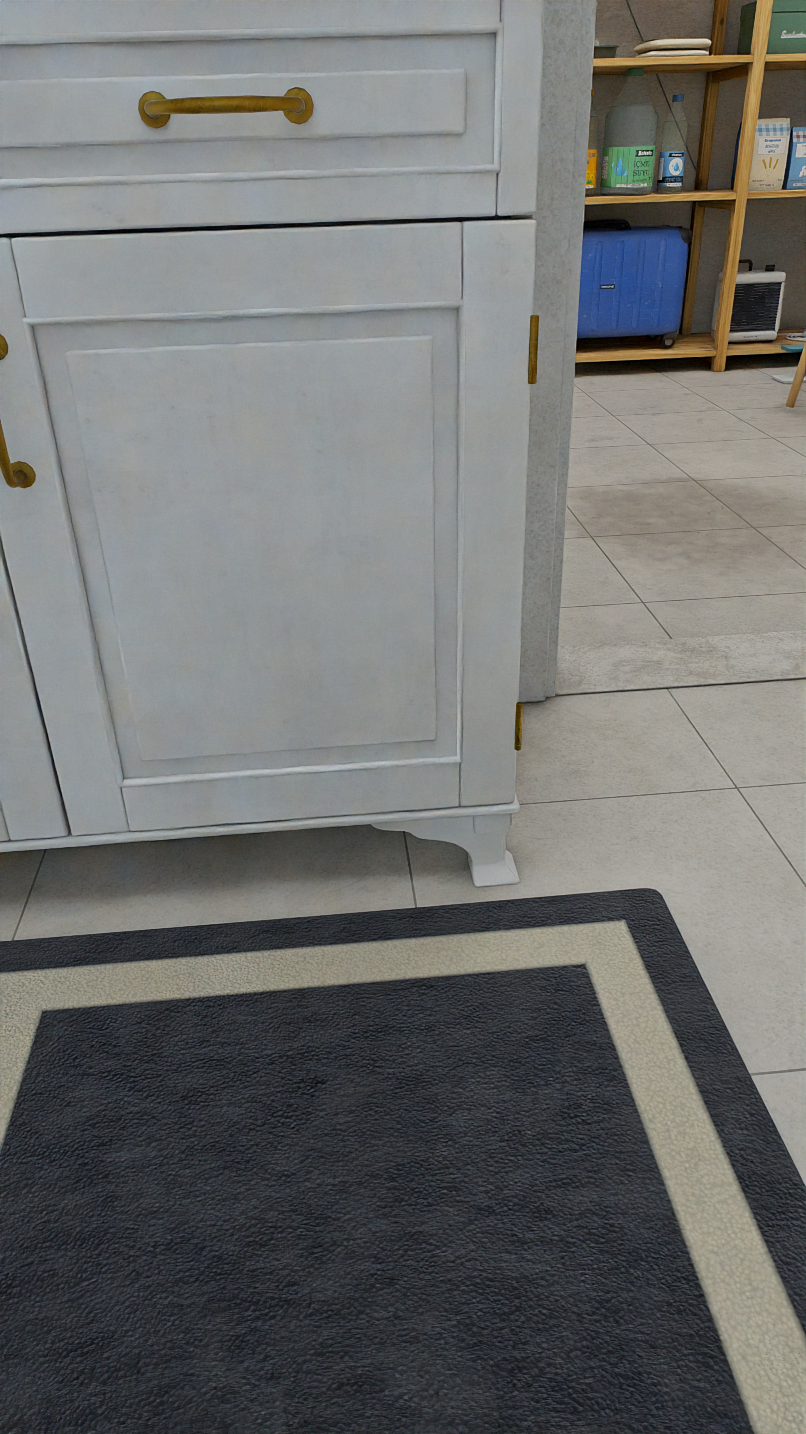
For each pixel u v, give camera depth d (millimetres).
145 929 966
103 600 827
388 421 770
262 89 655
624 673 1404
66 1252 672
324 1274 653
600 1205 691
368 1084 787
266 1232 680
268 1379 598
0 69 641
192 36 635
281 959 913
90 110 652
